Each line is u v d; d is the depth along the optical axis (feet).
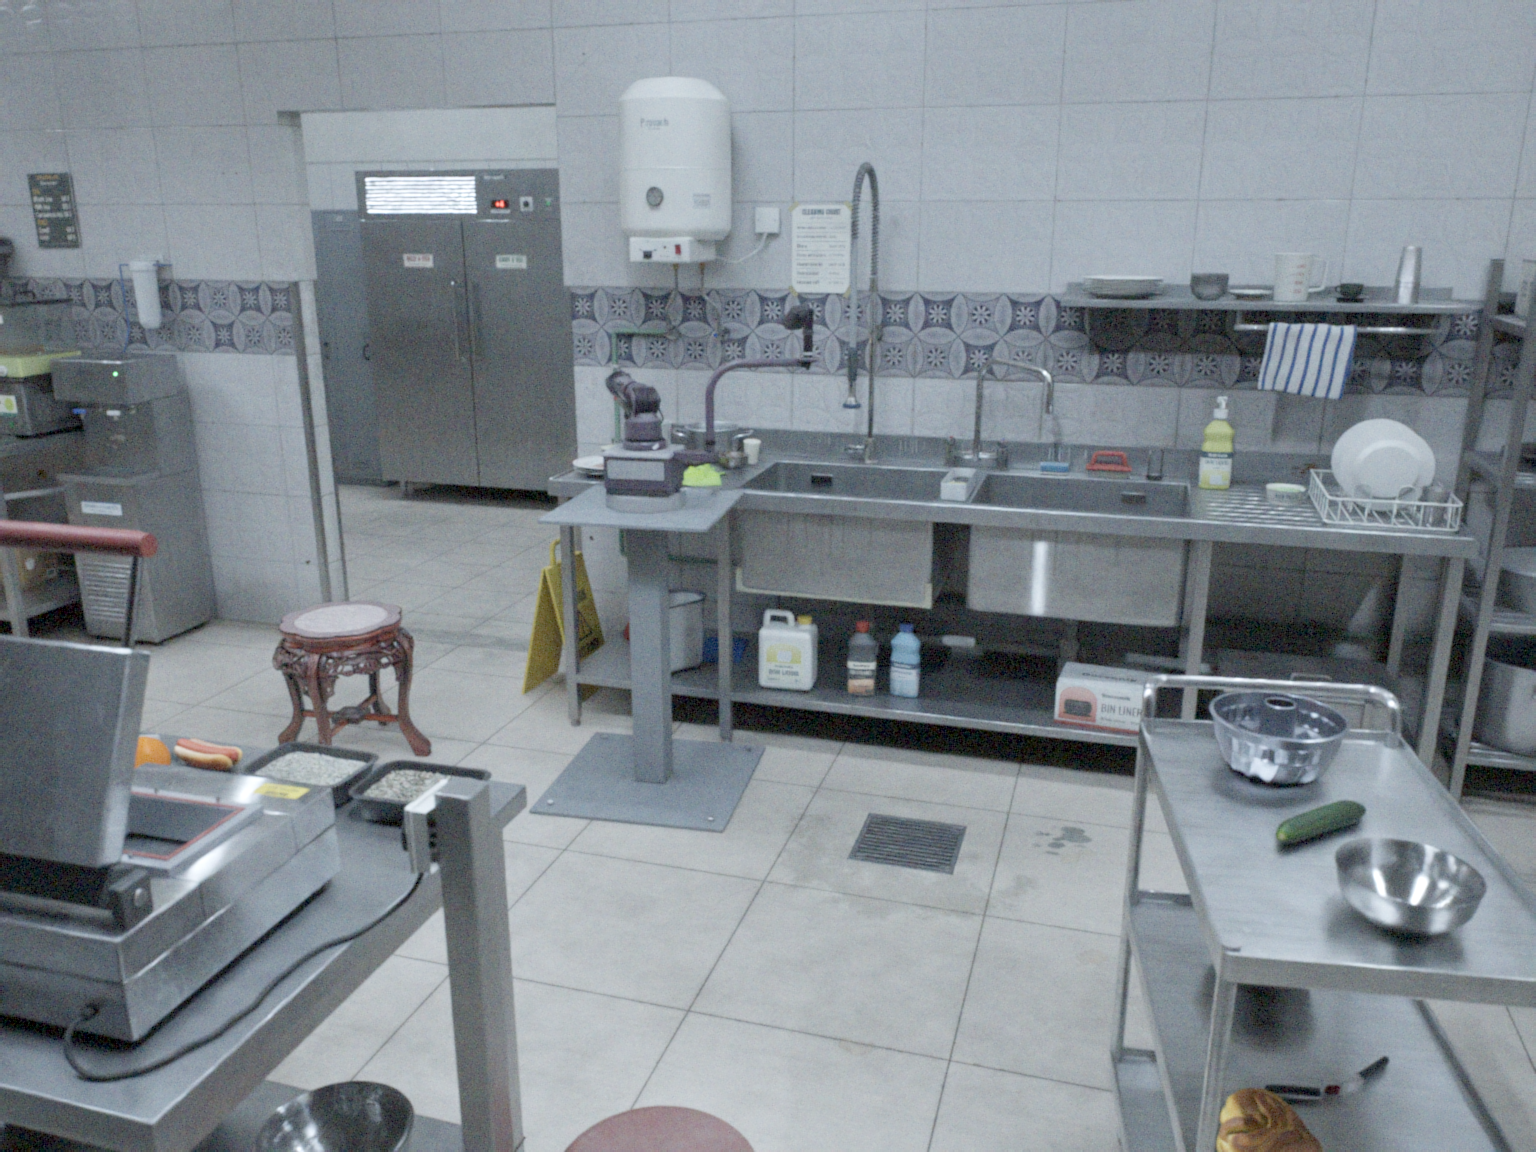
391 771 6.327
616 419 15.430
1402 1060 6.201
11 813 4.350
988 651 14.944
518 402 24.435
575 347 15.440
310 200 27.519
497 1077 5.247
